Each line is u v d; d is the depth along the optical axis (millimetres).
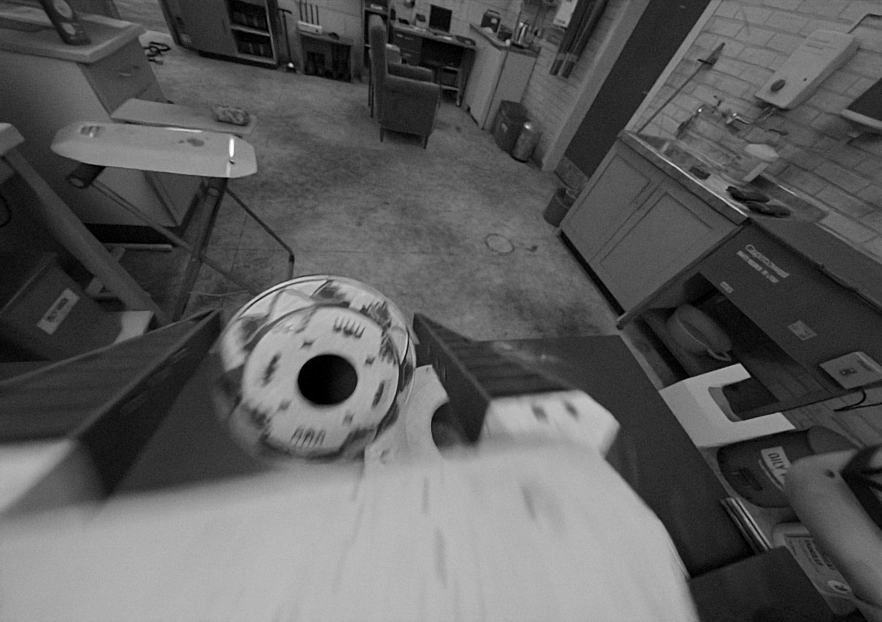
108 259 982
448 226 2387
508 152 3571
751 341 1793
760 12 1691
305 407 123
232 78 3389
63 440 53
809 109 1532
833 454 325
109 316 1053
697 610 373
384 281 1846
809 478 325
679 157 1983
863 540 279
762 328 1314
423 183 2755
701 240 1554
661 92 2223
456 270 2059
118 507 342
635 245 1913
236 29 3457
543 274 2242
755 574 414
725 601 386
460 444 456
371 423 135
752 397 1569
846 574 298
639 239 1885
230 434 411
